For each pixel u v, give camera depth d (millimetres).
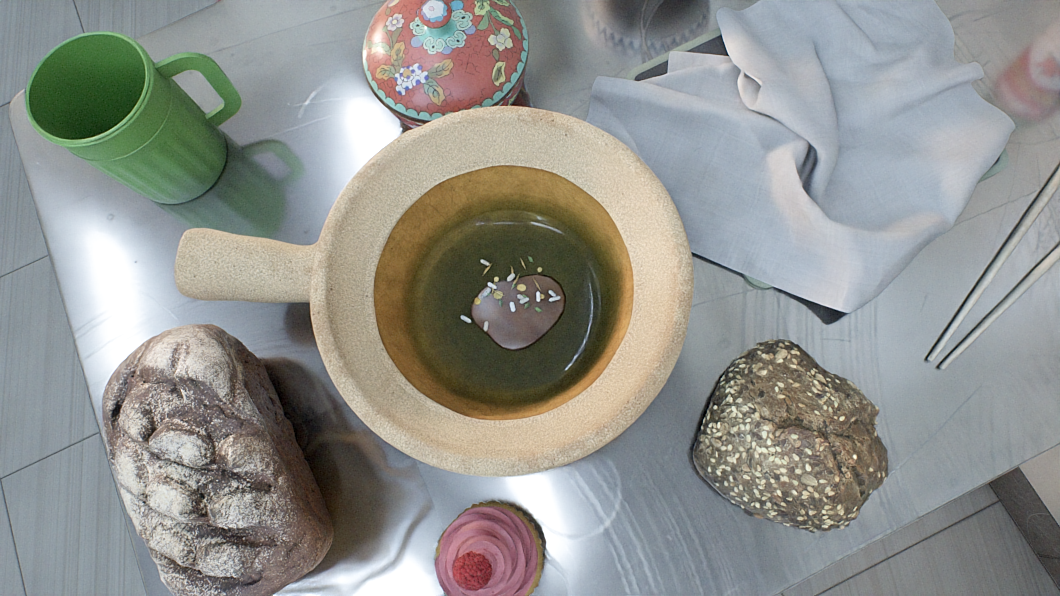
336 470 438
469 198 444
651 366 362
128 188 508
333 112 513
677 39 509
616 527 416
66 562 1171
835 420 387
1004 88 478
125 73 463
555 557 414
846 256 419
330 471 438
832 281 429
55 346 1284
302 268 390
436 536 423
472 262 456
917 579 1067
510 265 454
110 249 495
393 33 444
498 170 428
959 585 1060
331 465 439
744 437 391
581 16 521
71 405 1249
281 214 492
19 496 1209
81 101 457
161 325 476
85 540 1179
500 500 426
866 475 386
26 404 1256
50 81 431
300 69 526
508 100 460
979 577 1061
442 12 423
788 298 448
